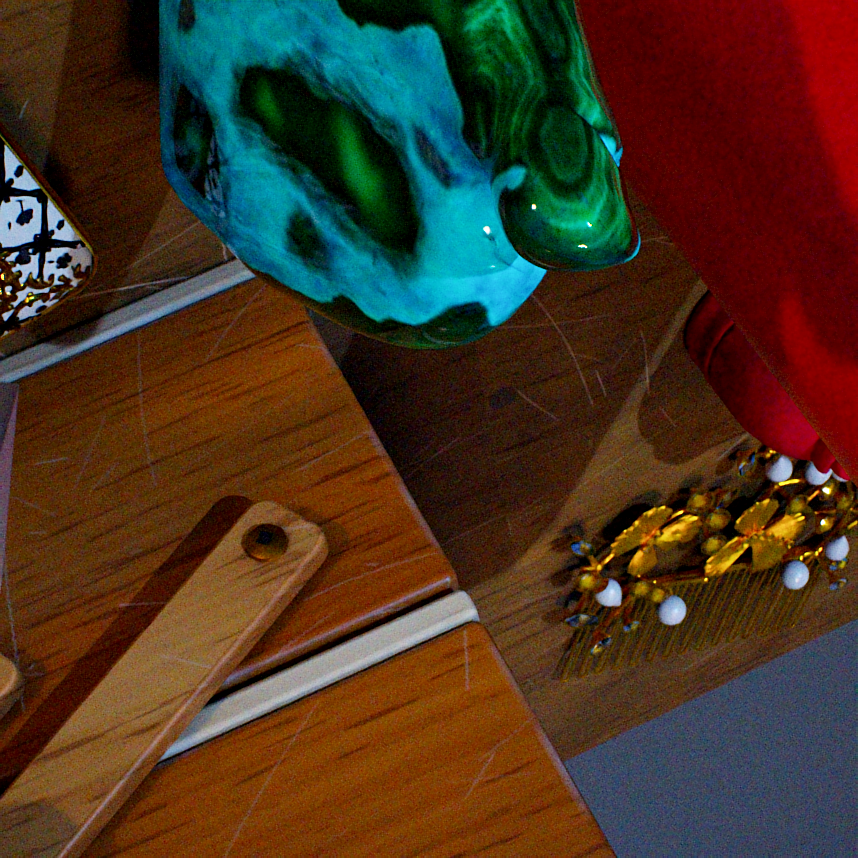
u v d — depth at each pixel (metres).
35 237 0.290
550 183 0.197
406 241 0.226
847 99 0.267
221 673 0.288
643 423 0.440
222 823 0.278
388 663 0.291
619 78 0.306
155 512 0.313
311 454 0.316
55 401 0.330
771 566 0.501
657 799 0.741
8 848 0.273
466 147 0.213
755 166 0.278
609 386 0.424
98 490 0.318
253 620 0.291
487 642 0.291
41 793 0.278
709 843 0.718
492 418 0.414
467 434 0.415
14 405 0.090
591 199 0.197
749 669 0.559
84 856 0.278
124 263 0.335
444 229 0.221
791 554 0.512
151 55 0.304
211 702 0.291
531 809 0.273
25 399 0.332
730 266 0.290
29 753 0.289
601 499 0.457
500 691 0.285
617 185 0.202
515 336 0.397
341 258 0.239
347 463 0.314
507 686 0.285
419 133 0.221
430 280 0.225
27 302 0.298
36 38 0.292
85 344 0.338
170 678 0.287
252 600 0.293
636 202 0.382
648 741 0.747
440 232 0.221
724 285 0.295
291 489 0.312
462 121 0.212
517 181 0.198
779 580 0.526
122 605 0.303
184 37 0.266
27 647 0.301
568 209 0.196
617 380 0.424
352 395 0.323
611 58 0.307
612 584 0.473
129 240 0.332
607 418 0.433
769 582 0.520
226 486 0.315
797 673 0.689
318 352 0.329
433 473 0.420
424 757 0.280
